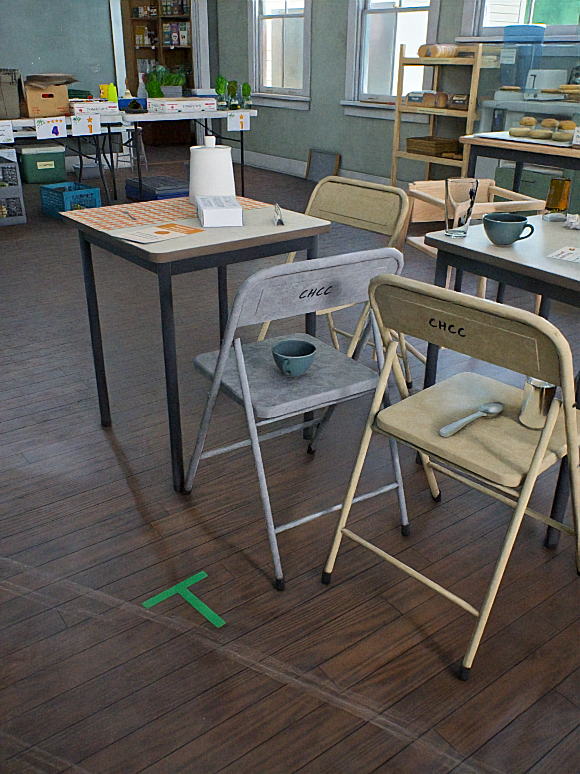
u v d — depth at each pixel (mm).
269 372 1804
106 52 7271
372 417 1621
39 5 6749
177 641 1539
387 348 1615
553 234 1940
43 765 1269
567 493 1766
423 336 1486
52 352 3005
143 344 3098
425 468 1930
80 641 1536
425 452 1524
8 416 2476
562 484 1756
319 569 1760
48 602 1644
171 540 1857
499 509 2001
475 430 1537
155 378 2777
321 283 1582
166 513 1966
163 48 10135
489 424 1562
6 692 1412
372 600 1662
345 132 6646
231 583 1710
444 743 1319
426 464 1915
